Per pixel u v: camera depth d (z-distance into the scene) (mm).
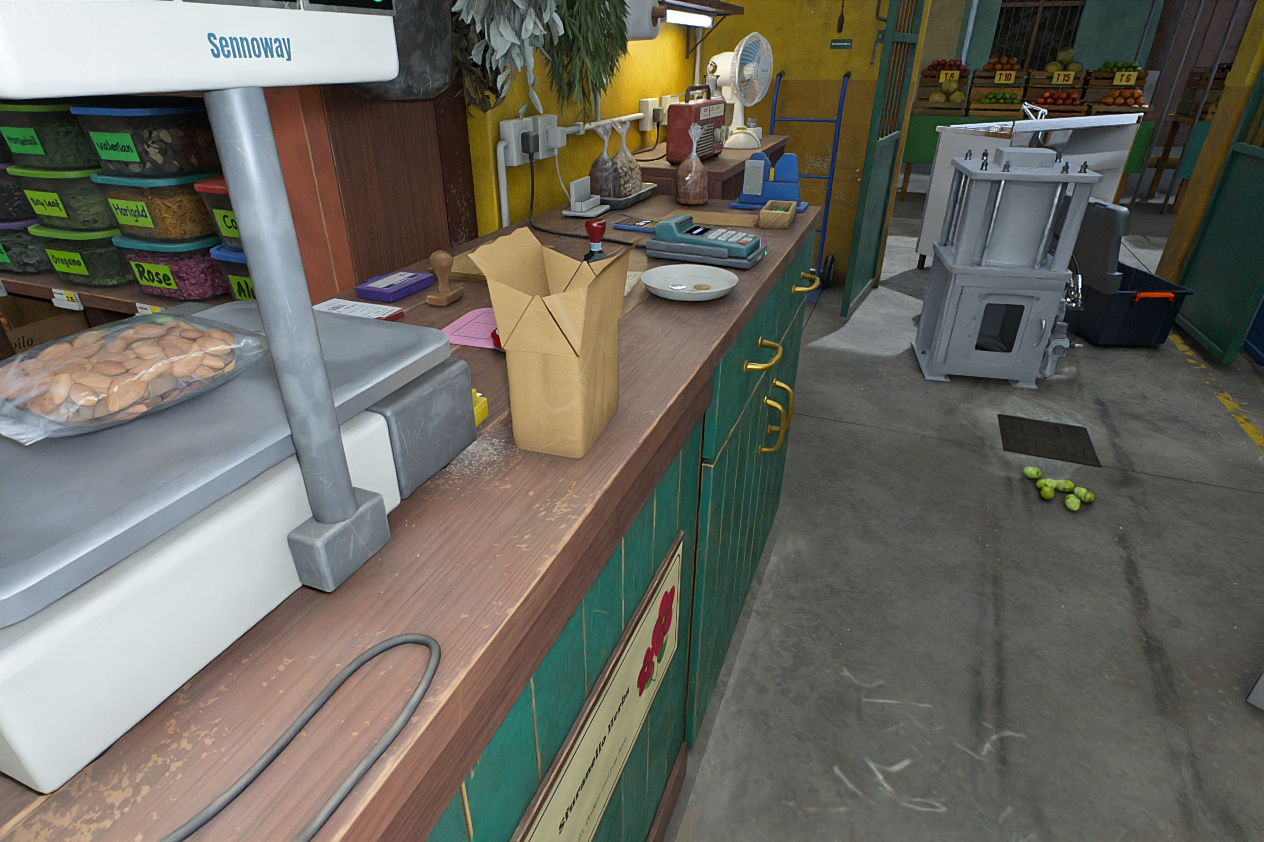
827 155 3901
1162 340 3240
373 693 384
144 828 317
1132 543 1970
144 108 1163
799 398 2800
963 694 1506
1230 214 3129
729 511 1191
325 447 400
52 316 1955
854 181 3908
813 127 3865
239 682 390
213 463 372
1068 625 1687
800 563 1893
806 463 2355
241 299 1258
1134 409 2712
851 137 3816
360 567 478
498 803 537
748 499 1380
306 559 416
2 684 286
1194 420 2631
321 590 457
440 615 437
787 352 1537
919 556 1919
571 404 580
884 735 1415
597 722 718
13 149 1321
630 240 1316
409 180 1232
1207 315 3191
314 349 377
